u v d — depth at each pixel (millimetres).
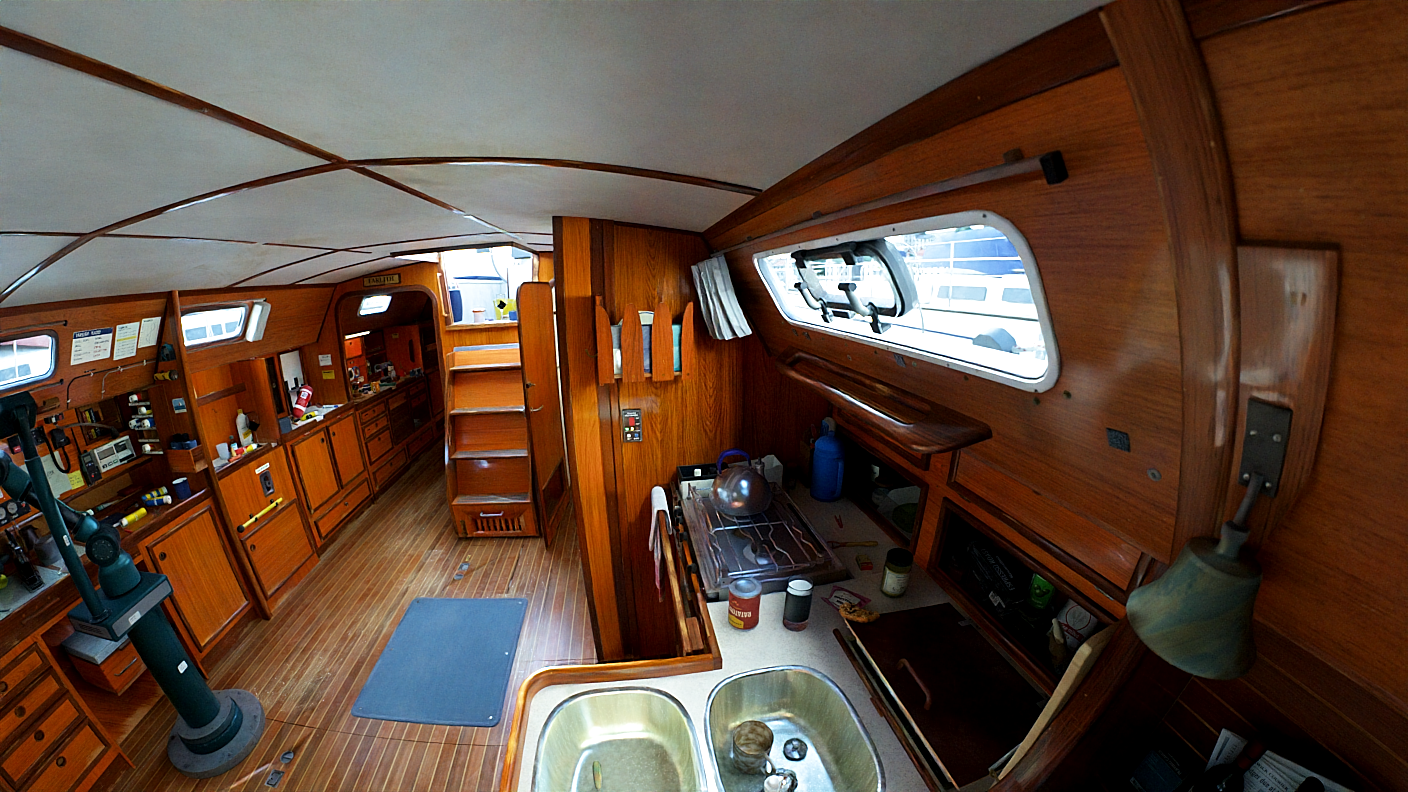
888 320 1590
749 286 1320
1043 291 331
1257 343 152
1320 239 97
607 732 771
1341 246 87
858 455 1774
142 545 1013
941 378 600
